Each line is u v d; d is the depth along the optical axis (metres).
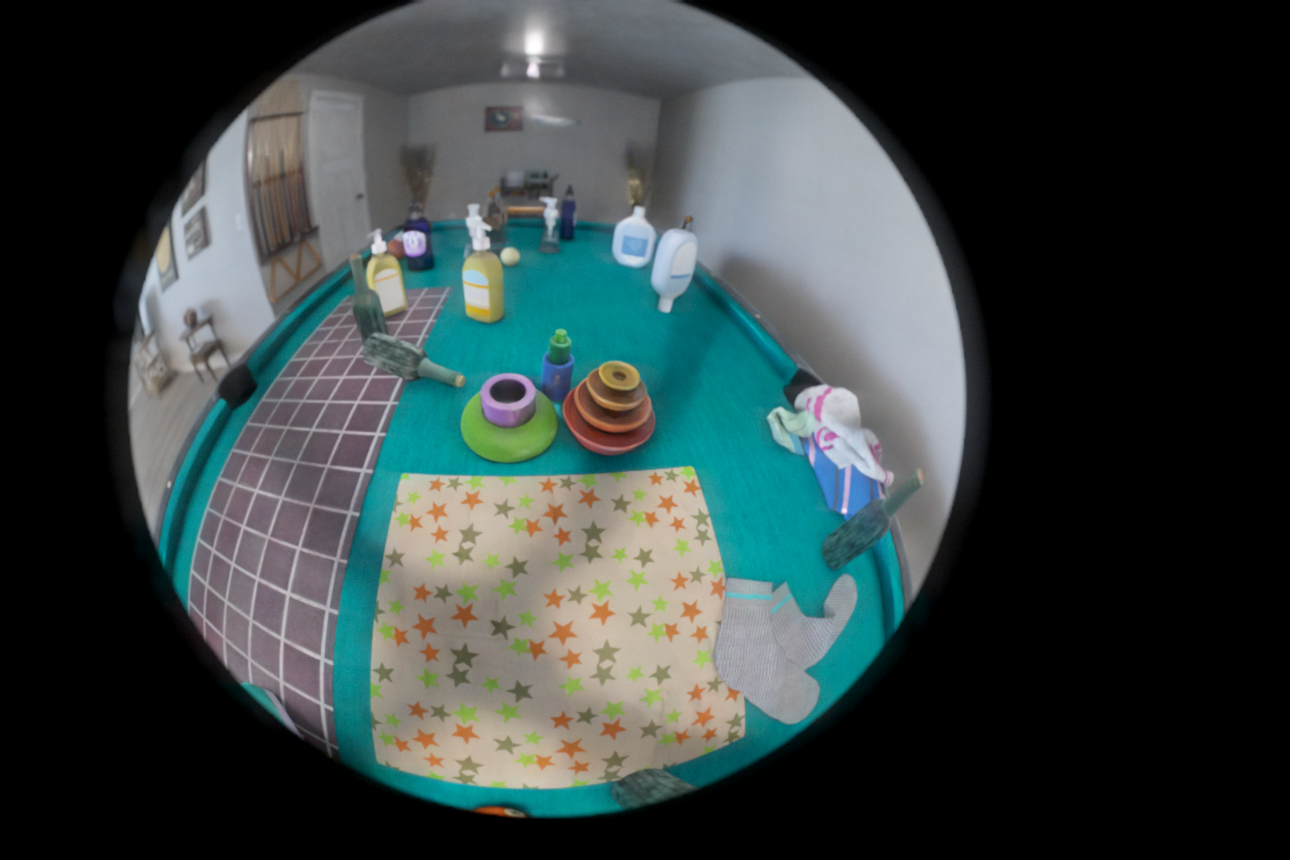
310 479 0.332
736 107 1.328
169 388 1.376
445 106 2.561
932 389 0.461
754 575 0.269
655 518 0.334
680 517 0.334
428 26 0.667
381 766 0.081
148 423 0.967
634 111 2.696
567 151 3.181
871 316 0.843
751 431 0.441
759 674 0.170
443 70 1.680
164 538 0.125
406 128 2.681
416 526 0.311
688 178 2.494
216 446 0.333
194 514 0.223
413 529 0.308
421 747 0.122
